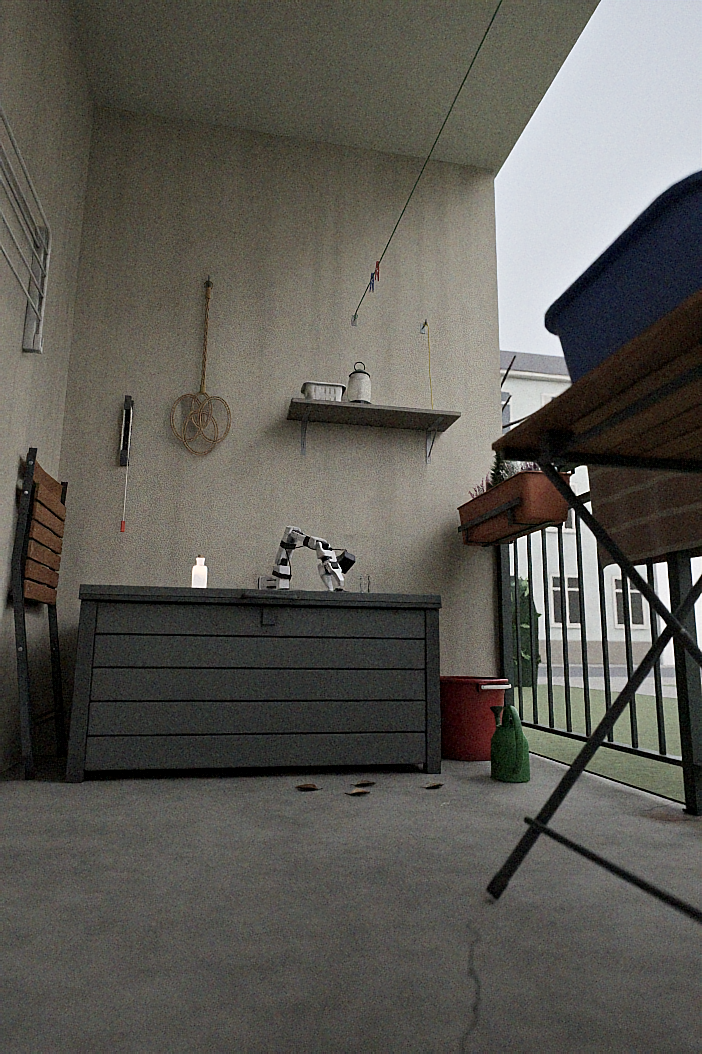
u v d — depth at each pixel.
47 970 0.755
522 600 6.986
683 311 0.681
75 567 2.359
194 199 2.705
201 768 2.022
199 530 2.469
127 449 2.441
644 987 0.734
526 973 0.762
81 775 1.787
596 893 1.017
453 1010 0.682
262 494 2.541
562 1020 0.666
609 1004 0.697
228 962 0.780
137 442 2.482
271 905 0.954
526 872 1.110
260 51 2.442
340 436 2.646
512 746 1.879
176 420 2.527
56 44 2.120
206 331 2.578
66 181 2.324
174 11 2.292
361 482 2.629
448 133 2.818
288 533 2.276
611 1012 0.682
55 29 2.101
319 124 2.778
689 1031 0.649
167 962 0.778
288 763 1.903
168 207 2.677
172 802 1.576
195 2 2.259
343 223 2.821
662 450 1.145
